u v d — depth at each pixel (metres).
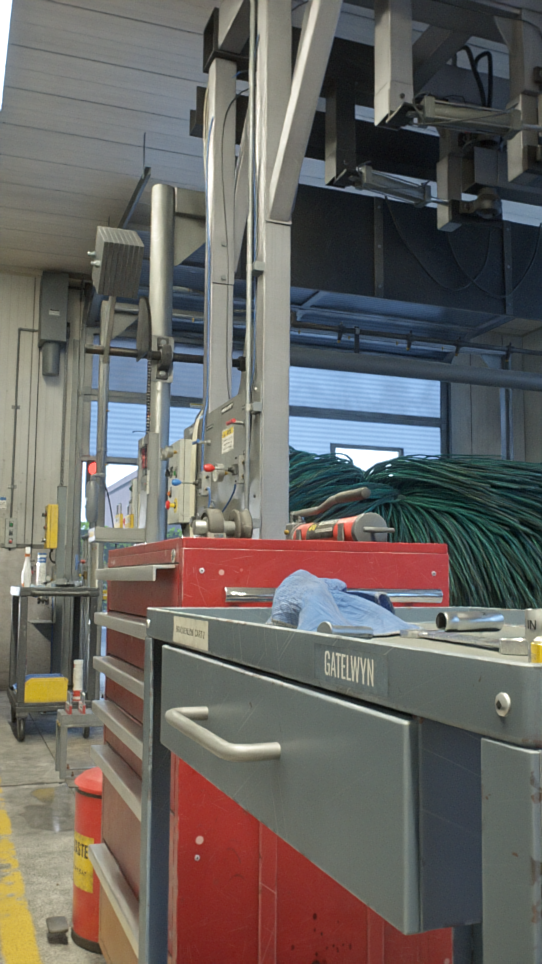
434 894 0.426
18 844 2.944
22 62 4.541
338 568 1.387
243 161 3.817
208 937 1.257
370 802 0.462
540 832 0.338
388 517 5.408
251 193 3.066
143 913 0.974
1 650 7.323
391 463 5.488
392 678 0.450
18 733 4.819
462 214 4.112
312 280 4.655
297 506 5.126
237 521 1.710
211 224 3.729
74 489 7.621
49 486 7.597
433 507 5.518
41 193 6.105
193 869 1.260
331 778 0.510
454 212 4.097
